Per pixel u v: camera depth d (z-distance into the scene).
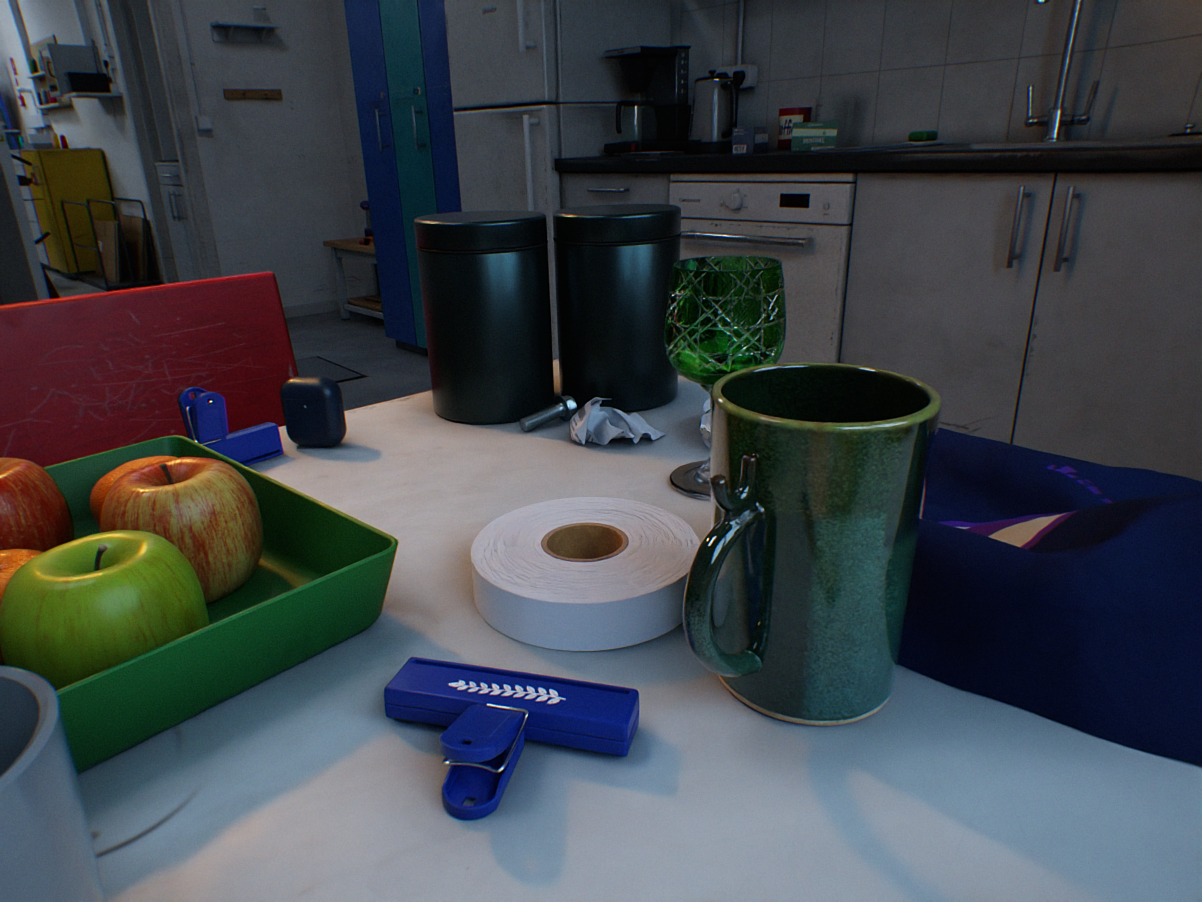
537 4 2.654
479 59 2.935
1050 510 0.474
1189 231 1.601
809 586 0.309
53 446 0.959
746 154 2.336
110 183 6.888
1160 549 0.322
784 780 0.308
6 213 3.398
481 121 3.015
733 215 2.332
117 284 6.302
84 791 0.316
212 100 4.536
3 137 3.187
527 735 0.326
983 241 1.878
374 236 4.051
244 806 0.306
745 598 0.327
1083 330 1.775
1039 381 1.867
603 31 2.824
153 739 0.342
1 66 8.619
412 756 0.326
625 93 2.953
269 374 1.112
